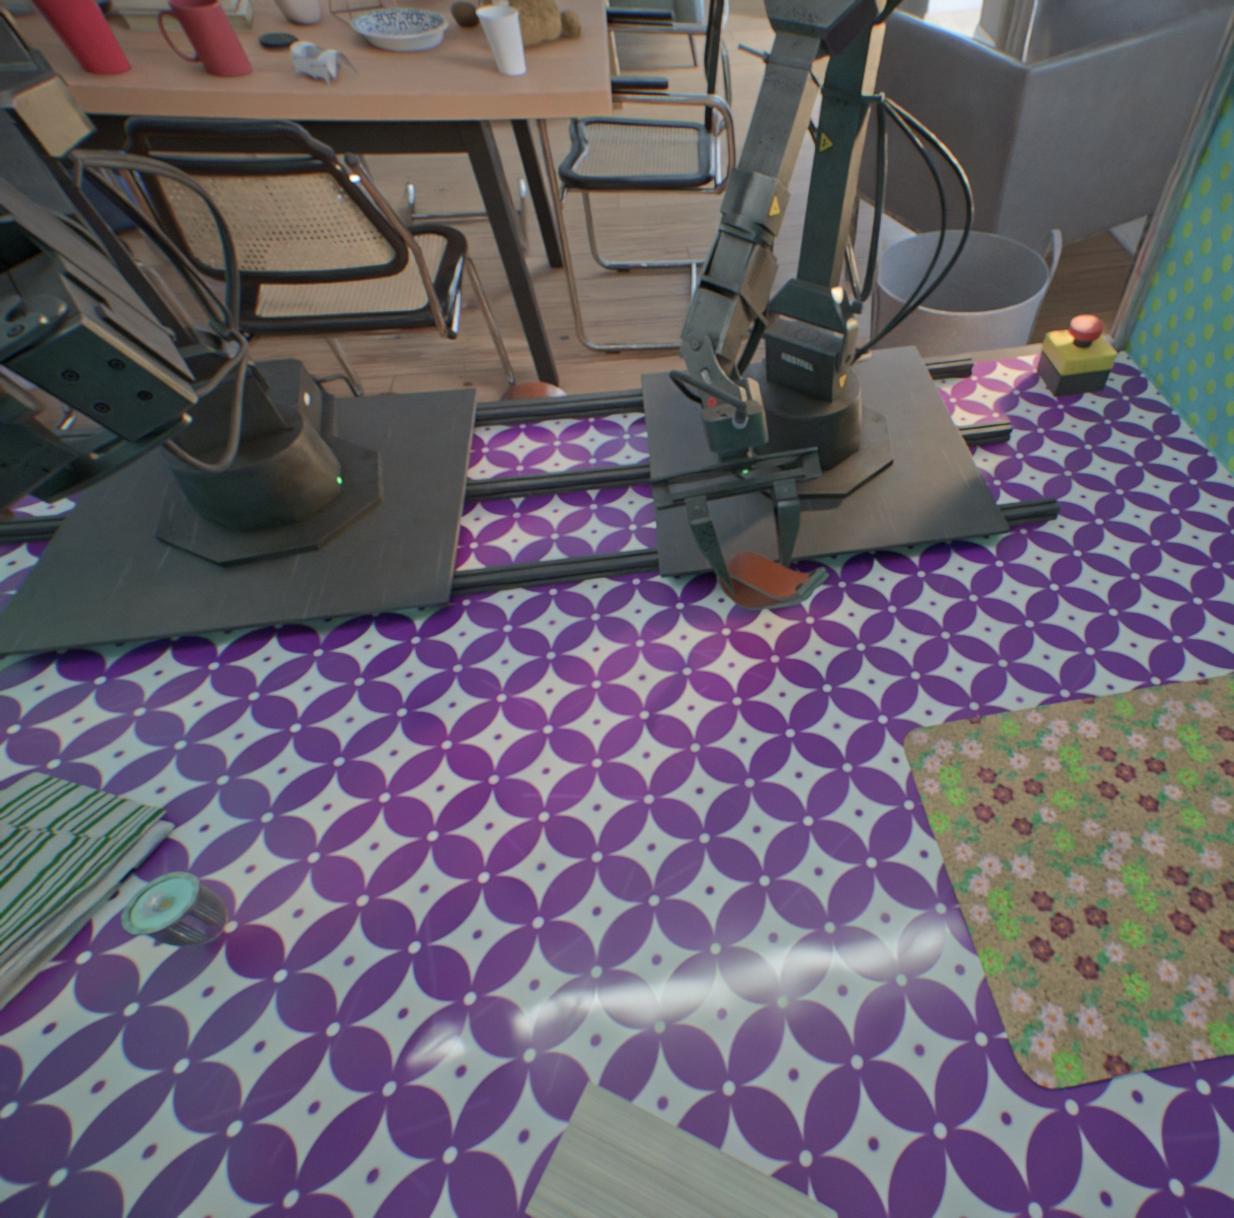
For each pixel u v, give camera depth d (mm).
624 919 590
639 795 656
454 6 1889
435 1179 497
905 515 842
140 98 1615
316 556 810
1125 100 1974
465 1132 510
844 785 660
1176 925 583
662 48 4331
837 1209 482
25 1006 570
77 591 780
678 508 854
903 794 654
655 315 2579
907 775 665
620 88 1908
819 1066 527
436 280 1768
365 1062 537
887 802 649
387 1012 555
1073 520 871
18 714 723
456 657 755
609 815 645
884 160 723
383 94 1640
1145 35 1905
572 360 2407
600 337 2492
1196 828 631
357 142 1800
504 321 2554
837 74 691
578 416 1005
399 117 1669
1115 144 2046
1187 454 942
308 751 691
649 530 870
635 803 651
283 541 811
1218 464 929
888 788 657
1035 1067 525
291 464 801
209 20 1601
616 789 660
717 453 647
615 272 2769
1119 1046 533
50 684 743
